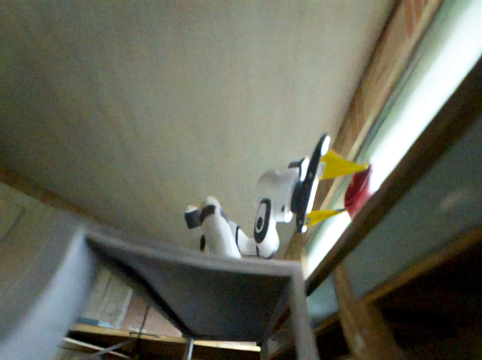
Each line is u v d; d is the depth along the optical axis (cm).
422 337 43.5
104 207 138.2
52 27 95.3
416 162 21.8
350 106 101.2
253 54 91.2
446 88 69.1
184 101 98.6
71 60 98.7
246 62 92.1
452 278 24.6
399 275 21.7
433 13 78.0
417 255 20.4
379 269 23.6
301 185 46.3
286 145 106.5
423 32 79.4
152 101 100.1
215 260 24.9
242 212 128.8
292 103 98.5
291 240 146.2
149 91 98.6
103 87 100.8
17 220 108.9
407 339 48.6
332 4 87.8
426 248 19.9
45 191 136.4
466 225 18.2
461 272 23.8
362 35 92.2
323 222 112.2
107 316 102.2
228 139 104.5
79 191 133.8
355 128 93.8
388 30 89.6
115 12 90.0
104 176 123.9
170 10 87.9
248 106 98.2
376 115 88.0
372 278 24.2
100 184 127.6
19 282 18.9
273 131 103.1
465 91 19.8
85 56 97.1
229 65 92.5
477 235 17.8
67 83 102.9
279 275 26.0
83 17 92.2
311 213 49.1
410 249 21.1
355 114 96.2
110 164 118.8
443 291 26.1
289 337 48.1
